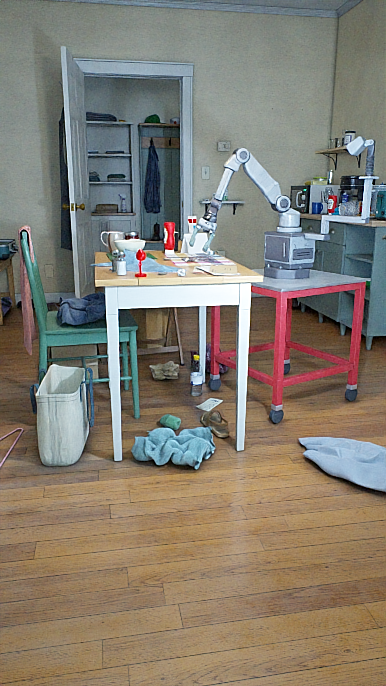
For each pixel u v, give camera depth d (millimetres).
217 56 4831
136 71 4727
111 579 1487
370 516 1778
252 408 2665
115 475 2033
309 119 5124
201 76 4852
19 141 4730
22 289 2422
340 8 4783
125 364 2865
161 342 3523
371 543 1641
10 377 3106
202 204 5160
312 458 2087
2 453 2203
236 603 1401
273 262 2639
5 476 2025
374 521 1751
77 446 2108
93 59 4636
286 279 2557
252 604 1397
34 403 2134
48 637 1293
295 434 2380
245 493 1913
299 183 5272
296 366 3310
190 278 1947
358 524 1735
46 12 4504
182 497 1887
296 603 1401
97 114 6092
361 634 1303
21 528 1712
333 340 3894
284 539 1659
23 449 2237
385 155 4239
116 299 1955
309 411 2630
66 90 3868
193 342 3837
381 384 3002
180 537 1668
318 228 4271
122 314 2650
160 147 6533
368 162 2144
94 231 6364
